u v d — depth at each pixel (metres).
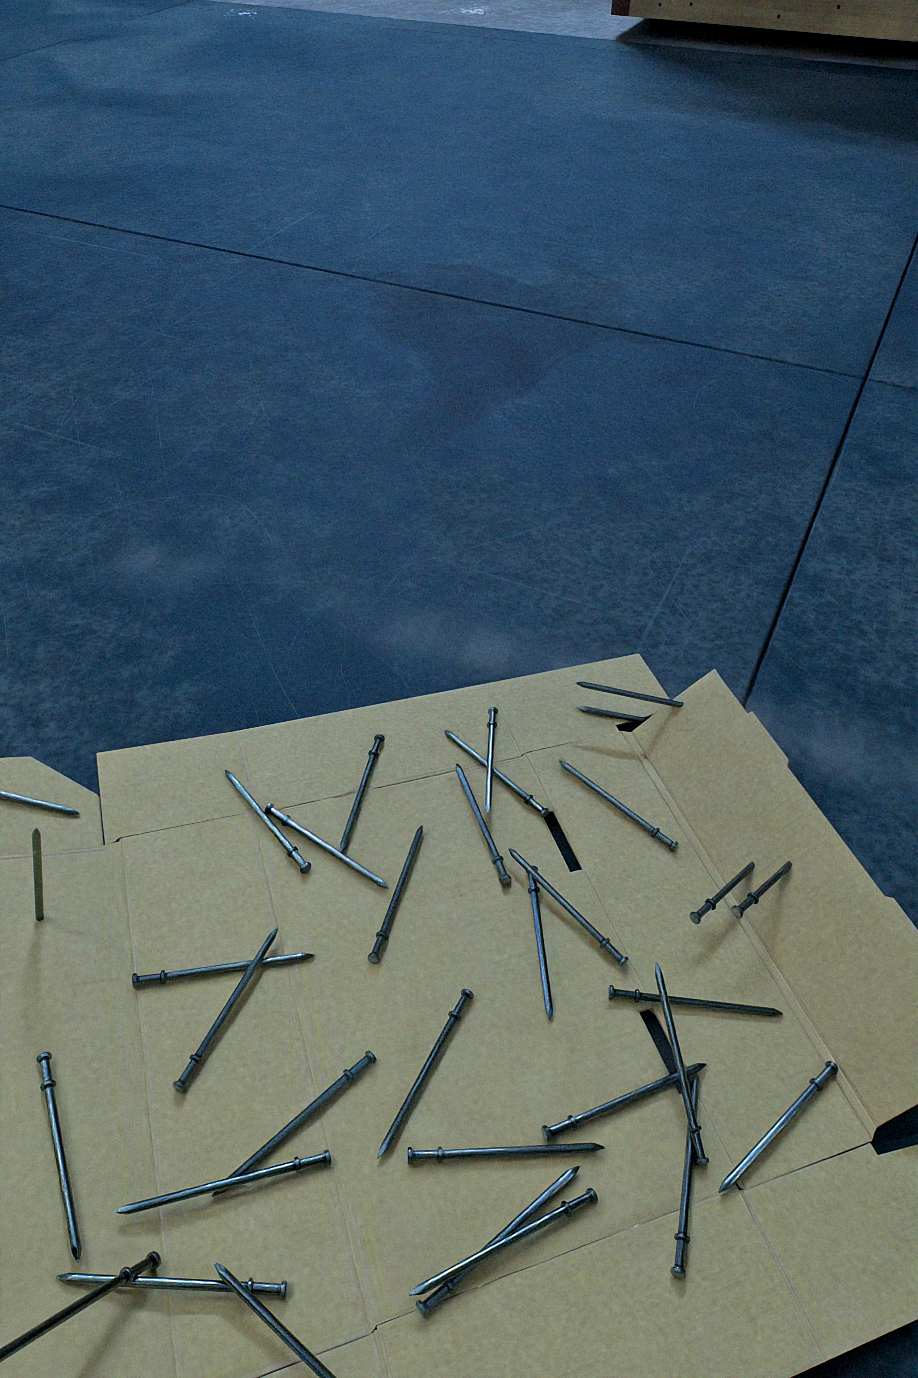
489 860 0.540
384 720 0.612
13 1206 0.384
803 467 0.847
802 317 1.057
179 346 1.024
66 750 0.623
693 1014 0.480
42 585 0.742
